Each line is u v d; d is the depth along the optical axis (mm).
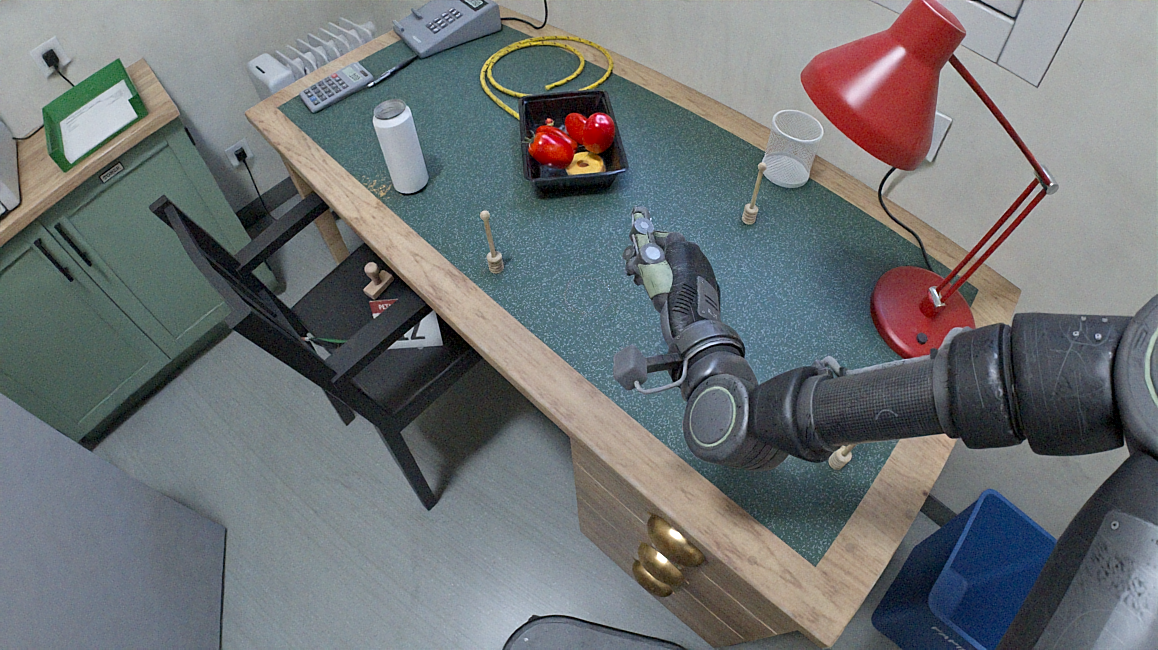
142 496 967
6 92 999
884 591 1173
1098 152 547
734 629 829
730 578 665
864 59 399
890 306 716
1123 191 545
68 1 1007
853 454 620
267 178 1863
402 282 1156
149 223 1198
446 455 1416
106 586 790
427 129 978
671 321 465
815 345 707
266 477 1371
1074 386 200
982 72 617
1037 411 216
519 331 729
